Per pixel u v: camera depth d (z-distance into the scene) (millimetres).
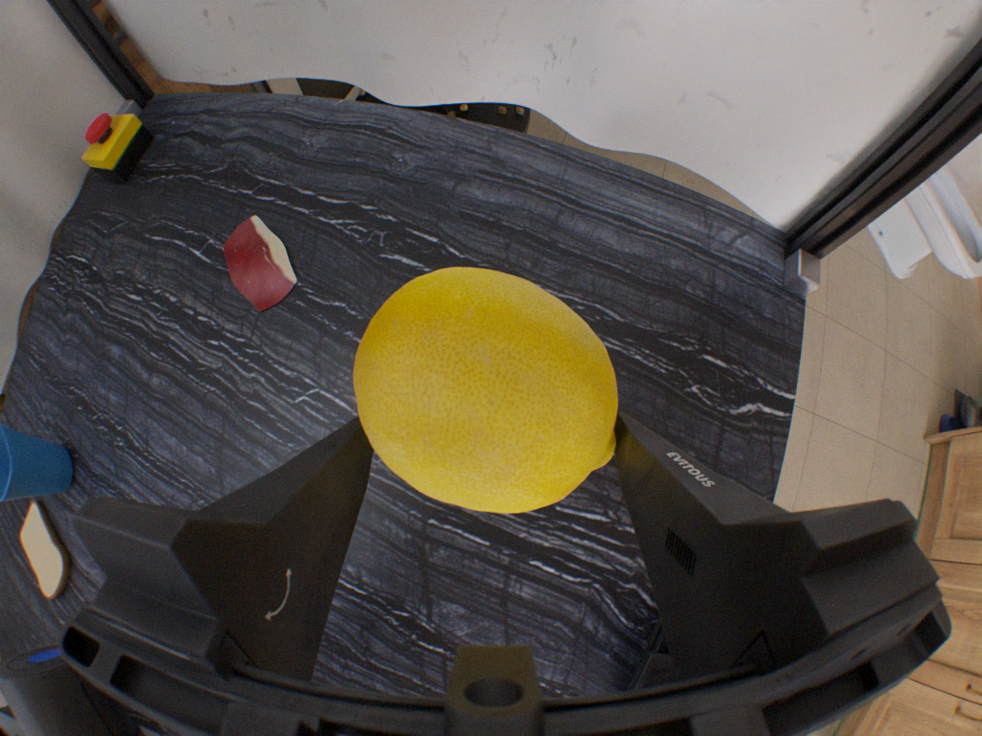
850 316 1176
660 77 274
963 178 1059
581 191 359
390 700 51
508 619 284
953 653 528
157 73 402
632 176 364
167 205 359
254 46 341
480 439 89
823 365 1137
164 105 397
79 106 315
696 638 74
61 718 54
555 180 361
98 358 322
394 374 91
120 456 302
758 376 325
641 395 321
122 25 290
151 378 319
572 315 108
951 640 565
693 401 321
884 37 138
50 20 182
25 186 275
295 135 374
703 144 330
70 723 56
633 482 109
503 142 370
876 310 1184
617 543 297
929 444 1076
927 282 1223
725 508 75
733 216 358
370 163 364
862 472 1061
